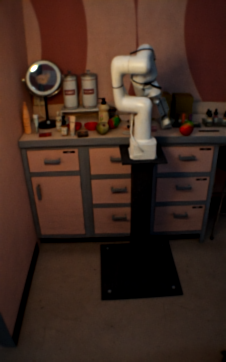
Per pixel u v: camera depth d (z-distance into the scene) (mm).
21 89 1738
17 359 1388
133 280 1842
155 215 1999
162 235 2165
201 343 1458
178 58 1881
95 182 1859
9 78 1512
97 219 2004
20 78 1711
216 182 2348
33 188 1870
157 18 1746
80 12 1717
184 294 1748
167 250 2066
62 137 1708
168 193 1913
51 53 1845
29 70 1688
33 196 1898
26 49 1816
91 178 1842
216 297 1714
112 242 2169
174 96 1897
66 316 1630
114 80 1305
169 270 1905
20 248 1673
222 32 1788
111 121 1757
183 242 2151
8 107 1511
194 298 1718
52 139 1687
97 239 2168
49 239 2160
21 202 1731
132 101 1370
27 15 1709
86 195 1903
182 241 2160
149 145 1420
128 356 1414
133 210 1641
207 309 1644
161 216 2005
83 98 1893
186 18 1745
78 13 1720
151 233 2075
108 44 1828
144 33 1795
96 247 2126
